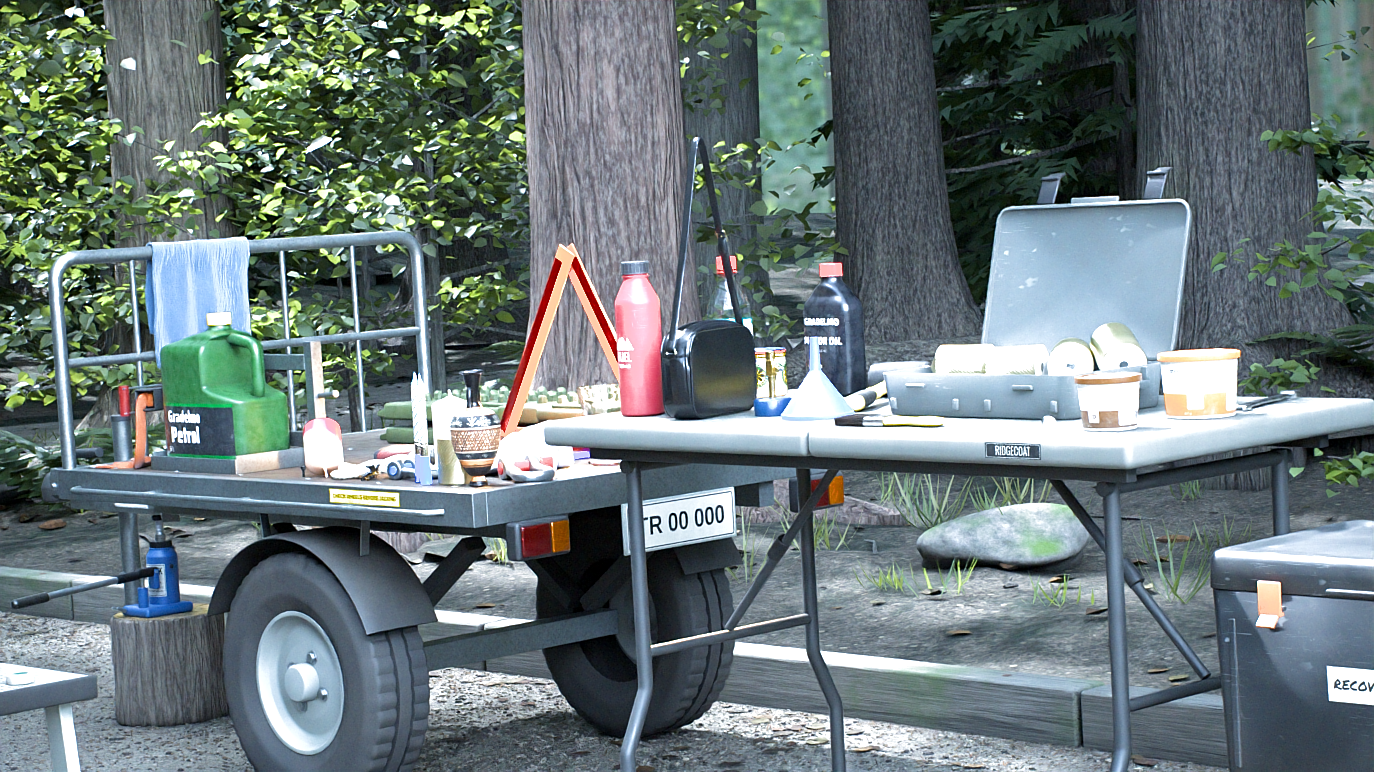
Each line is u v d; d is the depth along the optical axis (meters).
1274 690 3.822
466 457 5.021
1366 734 3.733
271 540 5.462
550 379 8.997
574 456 5.445
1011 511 7.627
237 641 5.496
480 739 6.036
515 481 5.100
